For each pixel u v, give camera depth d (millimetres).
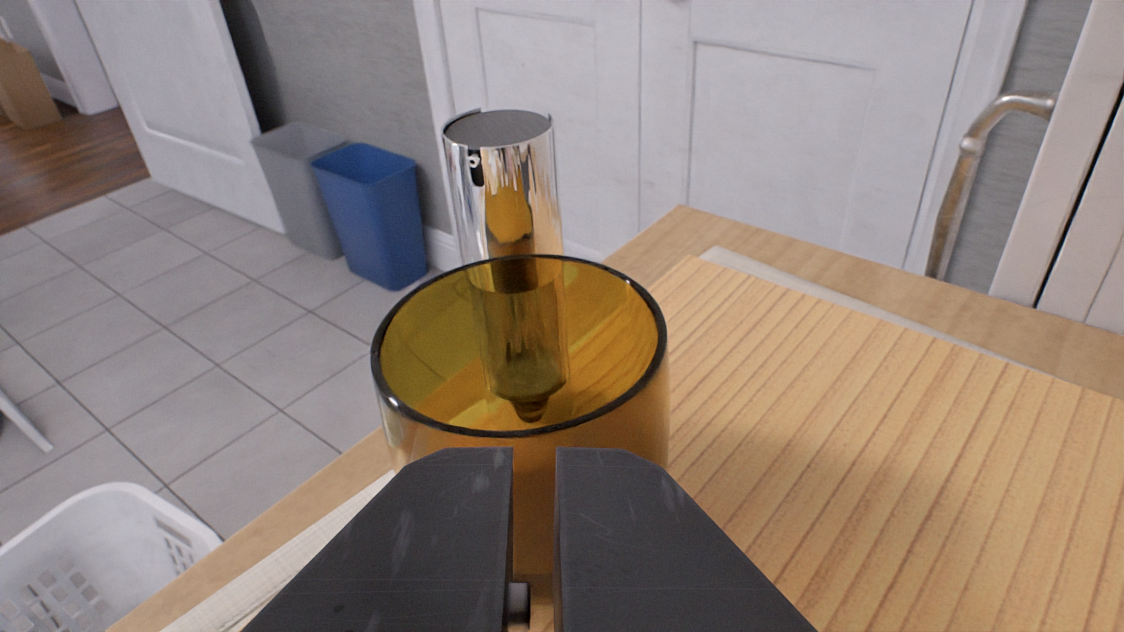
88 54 3671
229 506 1597
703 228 397
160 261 2489
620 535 87
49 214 2841
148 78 2569
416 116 2049
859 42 1199
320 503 257
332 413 1822
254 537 247
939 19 1107
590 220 1830
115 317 2226
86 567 1311
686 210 415
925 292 338
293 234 2479
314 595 77
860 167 1309
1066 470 246
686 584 80
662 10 1398
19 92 3562
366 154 2249
